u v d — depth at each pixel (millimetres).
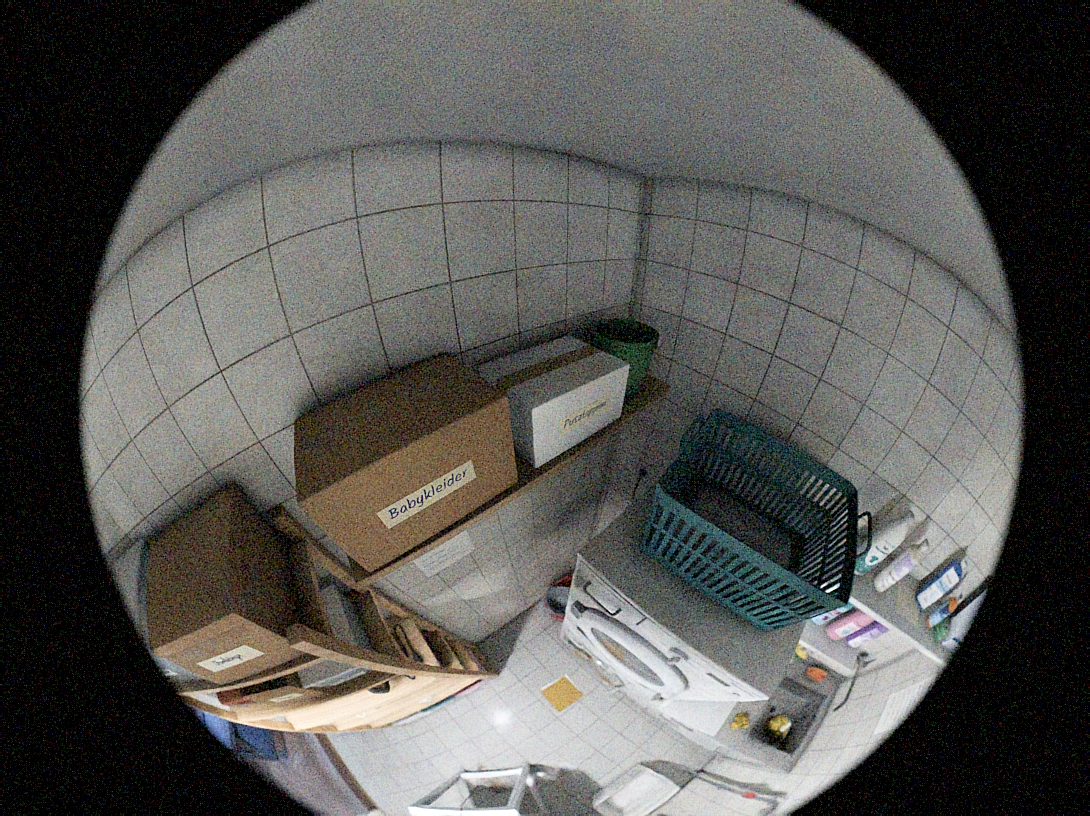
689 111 183
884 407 366
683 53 78
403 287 418
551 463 558
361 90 101
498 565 1125
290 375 337
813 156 156
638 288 852
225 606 121
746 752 327
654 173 563
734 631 392
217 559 166
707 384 799
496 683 1305
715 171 411
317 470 269
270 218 205
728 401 761
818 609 246
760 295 565
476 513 459
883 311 308
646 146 354
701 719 570
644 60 102
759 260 525
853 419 452
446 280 466
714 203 538
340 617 435
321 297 327
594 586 605
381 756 585
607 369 563
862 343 383
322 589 481
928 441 251
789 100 79
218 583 139
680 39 61
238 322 236
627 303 870
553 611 1583
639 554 580
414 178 327
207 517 208
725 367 730
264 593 219
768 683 265
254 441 316
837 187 199
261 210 187
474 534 891
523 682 1325
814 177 217
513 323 617
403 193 331
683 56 82
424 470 349
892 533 285
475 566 999
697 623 427
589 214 596
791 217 405
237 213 157
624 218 676
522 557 1247
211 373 220
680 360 845
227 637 106
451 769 654
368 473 287
